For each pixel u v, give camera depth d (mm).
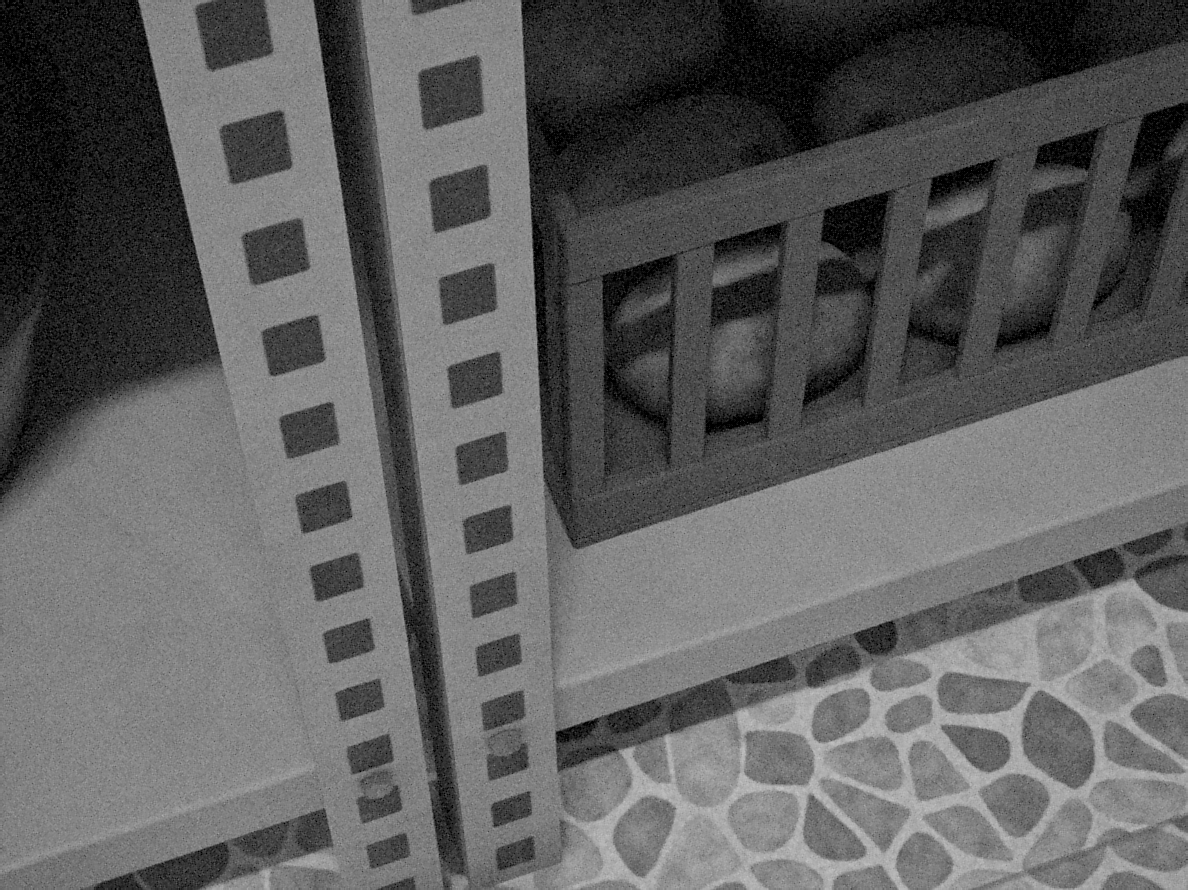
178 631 829
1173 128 937
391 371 670
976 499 855
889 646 971
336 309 606
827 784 939
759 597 834
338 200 573
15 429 828
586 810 934
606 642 826
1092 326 857
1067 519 851
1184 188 798
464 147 574
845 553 843
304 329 608
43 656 825
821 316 838
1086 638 972
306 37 527
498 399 662
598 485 818
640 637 827
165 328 898
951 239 857
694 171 867
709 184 714
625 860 923
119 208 928
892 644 972
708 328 766
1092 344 855
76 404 880
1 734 809
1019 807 933
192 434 872
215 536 850
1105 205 789
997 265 795
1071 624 976
